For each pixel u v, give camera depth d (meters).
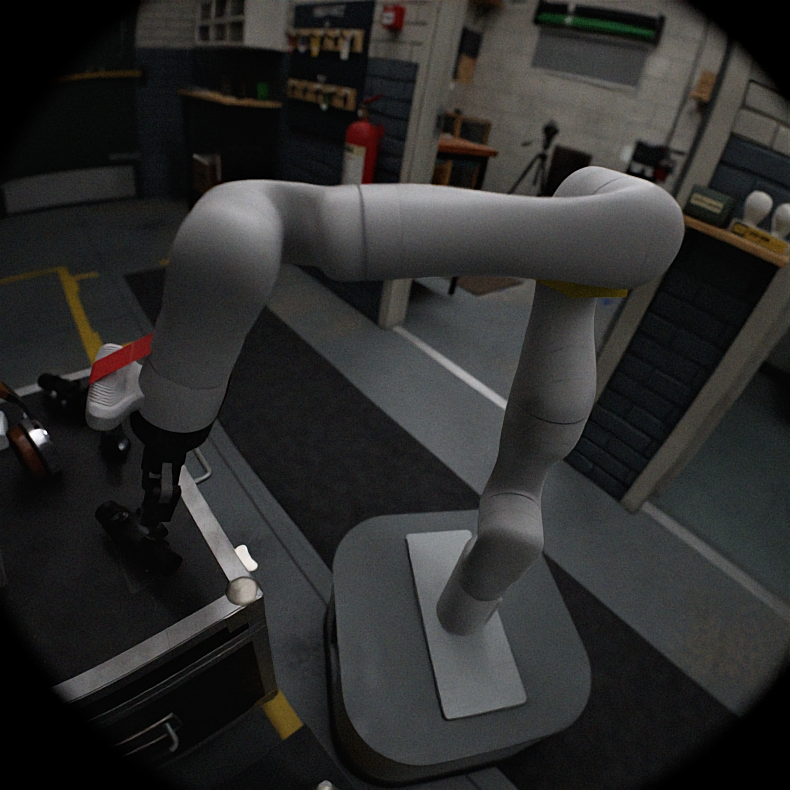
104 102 2.685
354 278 0.305
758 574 1.309
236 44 1.981
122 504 0.539
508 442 0.493
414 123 1.624
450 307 2.580
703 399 1.169
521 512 0.556
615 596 1.175
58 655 0.370
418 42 1.497
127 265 2.275
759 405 2.343
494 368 2.090
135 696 0.414
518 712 0.637
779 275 0.937
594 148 4.230
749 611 1.181
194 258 0.247
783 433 2.132
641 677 0.979
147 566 0.459
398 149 1.748
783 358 2.629
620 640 1.059
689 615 1.151
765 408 2.329
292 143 2.298
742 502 1.606
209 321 0.287
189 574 0.486
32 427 0.494
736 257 1.010
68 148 2.686
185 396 0.329
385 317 2.154
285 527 1.174
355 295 2.300
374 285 2.150
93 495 0.538
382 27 1.537
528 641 0.741
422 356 2.055
